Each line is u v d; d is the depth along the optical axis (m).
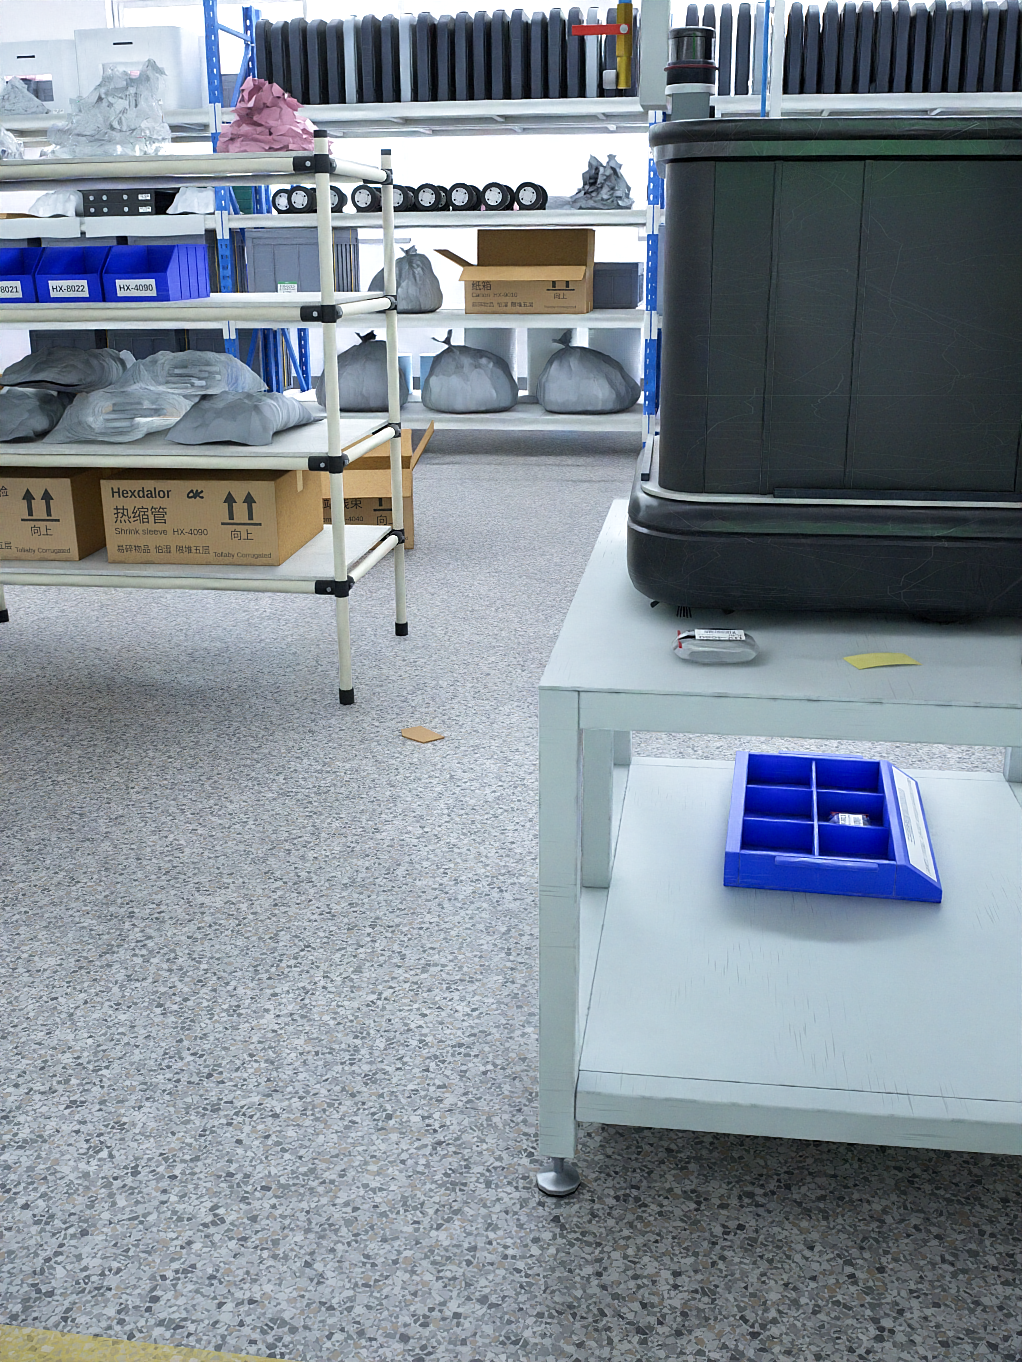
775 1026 1.545
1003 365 1.379
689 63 1.520
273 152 2.725
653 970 1.668
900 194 1.340
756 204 1.359
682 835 2.049
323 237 2.751
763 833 1.991
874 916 1.796
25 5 8.990
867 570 1.429
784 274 1.377
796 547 1.430
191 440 3.028
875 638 1.436
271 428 3.029
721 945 1.726
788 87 5.970
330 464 2.900
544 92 6.189
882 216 1.348
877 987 1.624
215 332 7.345
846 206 1.349
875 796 2.072
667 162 1.396
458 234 9.061
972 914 1.798
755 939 1.740
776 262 1.371
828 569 1.433
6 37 9.075
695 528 1.440
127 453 2.974
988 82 5.841
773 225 1.360
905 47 5.831
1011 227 1.337
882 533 1.415
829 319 1.386
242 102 2.914
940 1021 1.551
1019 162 1.317
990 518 1.402
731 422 1.431
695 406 1.432
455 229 9.053
